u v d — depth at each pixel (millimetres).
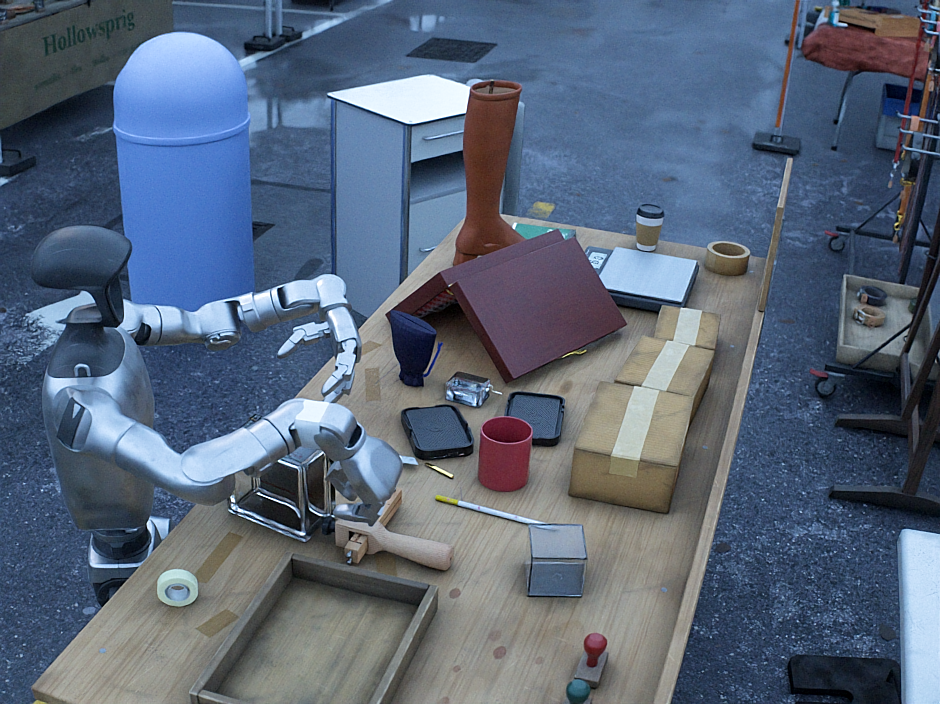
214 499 1374
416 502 1721
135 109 3482
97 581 1656
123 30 6106
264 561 1573
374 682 1364
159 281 3785
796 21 5743
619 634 1474
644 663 1425
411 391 2016
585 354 2170
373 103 3512
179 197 3621
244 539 1615
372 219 3646
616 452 1696
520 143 3768
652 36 8577
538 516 1704
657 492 1704
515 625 1483
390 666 1342
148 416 1555
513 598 1532
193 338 1752
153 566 1545
